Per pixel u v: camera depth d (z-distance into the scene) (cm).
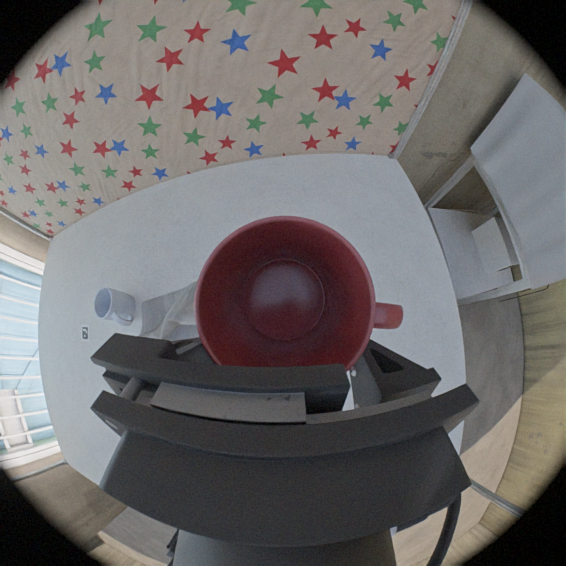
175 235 48.2
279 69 27.1
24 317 42.9
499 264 83.2
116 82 17.1
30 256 45.3
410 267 44.4
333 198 50.3
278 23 15.3
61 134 18.9
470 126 49.3
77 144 25.4
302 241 10.7
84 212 51.2
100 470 24.5
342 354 8.5
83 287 44.6
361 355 8.1
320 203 49.8
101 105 20.2
